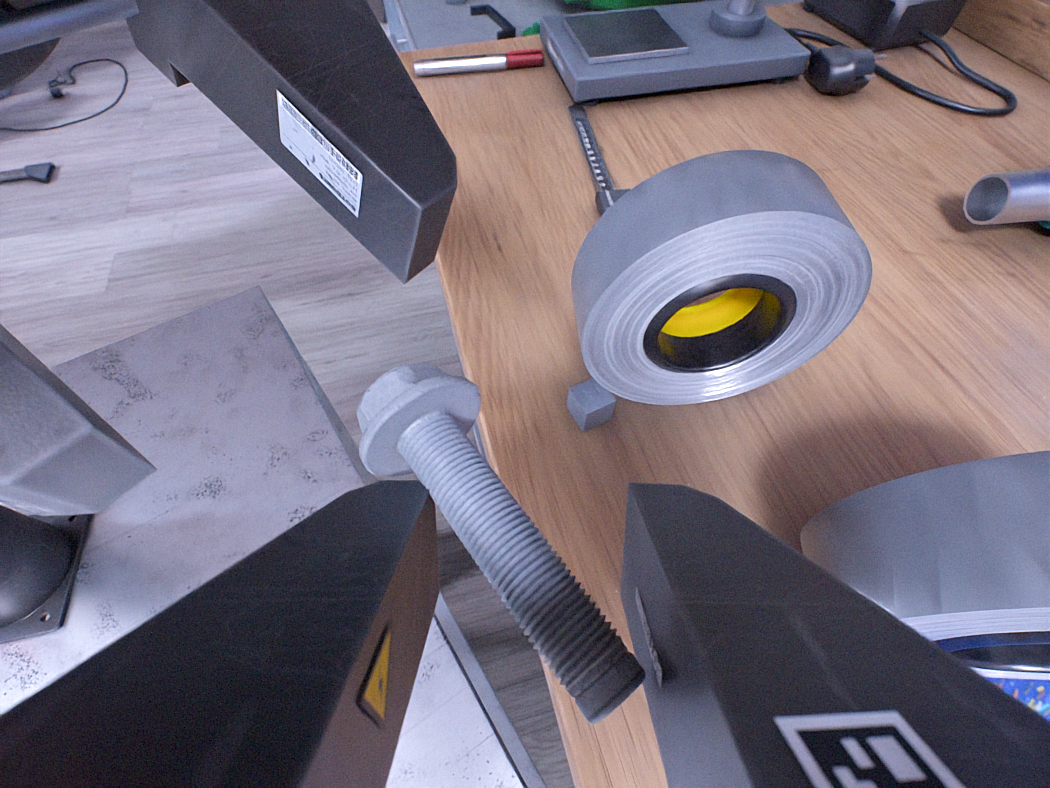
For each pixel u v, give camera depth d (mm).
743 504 272
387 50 99
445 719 301
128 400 429
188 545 360
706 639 56
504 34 673
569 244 389
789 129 480
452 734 297
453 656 320
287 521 369
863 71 488
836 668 52
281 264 1694
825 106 504
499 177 438
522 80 535
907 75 539
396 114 95
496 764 289
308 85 90
